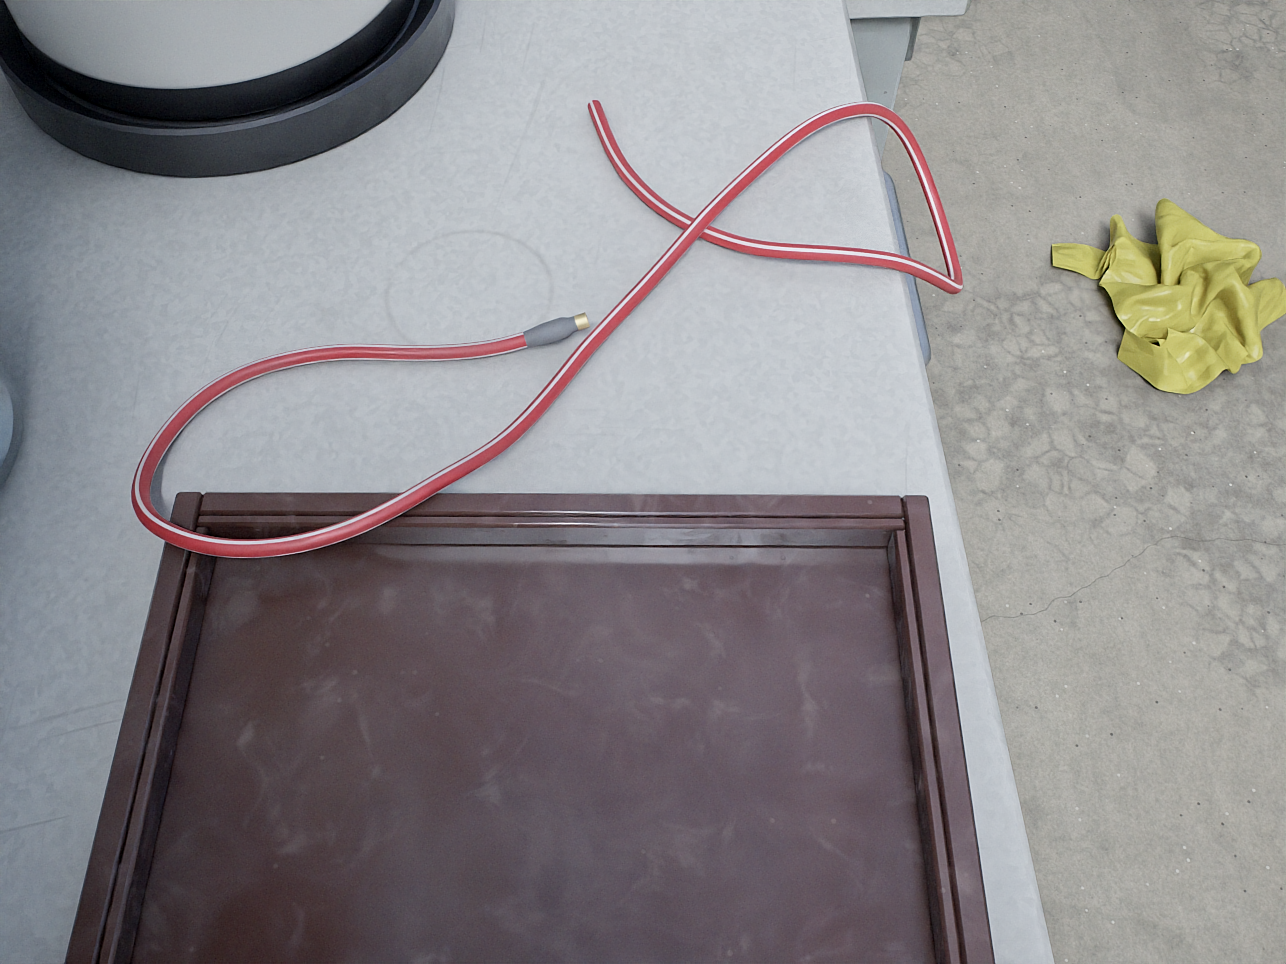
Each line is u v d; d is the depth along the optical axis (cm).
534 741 33.5
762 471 38.7
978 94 172.3
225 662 34.8
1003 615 129.4
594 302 42.3
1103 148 166.6
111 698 34.6
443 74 48.5
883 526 35.8
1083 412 143.3
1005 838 32.5
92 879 30.4
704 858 31.9
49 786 33.3
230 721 33.8
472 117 47.2
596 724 33.8
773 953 30.6
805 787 32.9
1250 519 135.7
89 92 44.4
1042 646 127.5
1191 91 172.7
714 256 43.5
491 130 46.9
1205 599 130.4
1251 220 159.6
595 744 33.5
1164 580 131.6
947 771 31.9
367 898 31.3
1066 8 182.3
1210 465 139.4
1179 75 174.5
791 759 33.3
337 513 36.1
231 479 38.5
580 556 36.6
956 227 158.9
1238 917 113.1
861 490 38.3
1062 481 138.3
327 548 36.7
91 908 30.0
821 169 45.8
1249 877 115.0
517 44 49.5
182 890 31.4
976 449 140.5
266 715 33.9
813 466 38.8
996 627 128.6
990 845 32.4
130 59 42.3
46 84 45.7
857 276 43.0
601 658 34.8
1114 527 135.1
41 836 32.5
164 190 45.1
